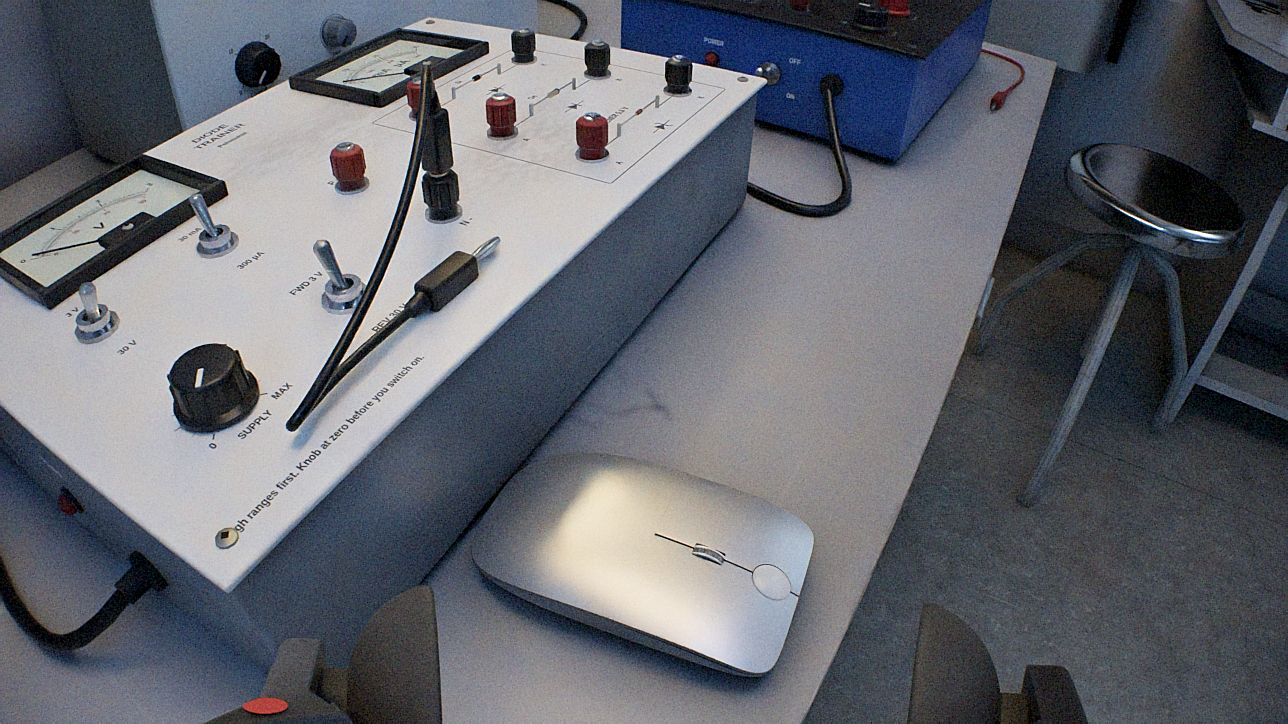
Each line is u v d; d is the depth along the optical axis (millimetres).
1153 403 1384
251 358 213
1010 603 1052
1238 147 1335
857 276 390
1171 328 1175
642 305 338
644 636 220
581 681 224
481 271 248
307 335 222
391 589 225
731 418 311
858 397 322
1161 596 1047
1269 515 1159
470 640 233
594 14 718
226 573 158
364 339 221
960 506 1194
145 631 224
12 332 219
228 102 403
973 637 105
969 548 1130
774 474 289
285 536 170
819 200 449
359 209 278
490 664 227
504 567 236
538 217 275
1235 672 934
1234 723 873
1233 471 1243
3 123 452
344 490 190
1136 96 1455
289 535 175
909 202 452
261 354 215
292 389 204
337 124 336
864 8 449
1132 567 1092
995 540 1141
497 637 234
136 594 202
